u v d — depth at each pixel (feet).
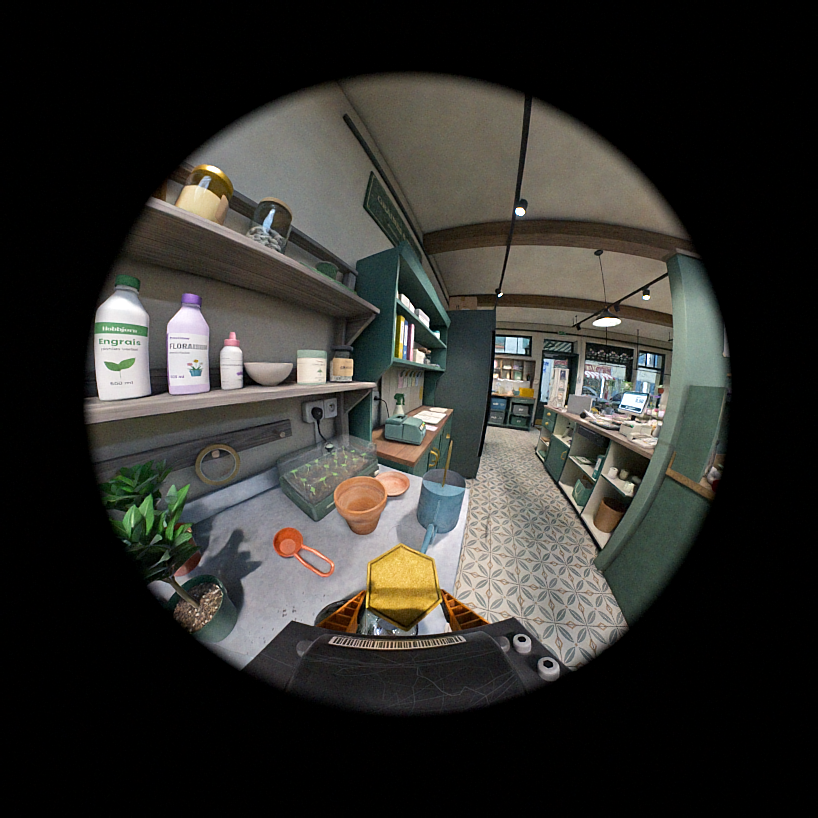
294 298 1.310
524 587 1.735
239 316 1.005
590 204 1.750
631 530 1.248
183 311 0.440
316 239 1.473
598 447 3.809
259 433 1.214
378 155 1.765
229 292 0.872
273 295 1.175
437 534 1.067
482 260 5.667
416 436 2.518
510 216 3.165
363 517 0.905
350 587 0.613
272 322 1.310
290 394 1.011
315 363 1.352
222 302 0.844
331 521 1.103
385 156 1.886
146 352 0.328
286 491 1.219
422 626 0.430
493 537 3.089
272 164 0.648
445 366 5.503
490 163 1.789
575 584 1.427
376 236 2.480
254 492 1.137
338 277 1.965
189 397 0.465
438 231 4.352
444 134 1.338
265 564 0.597
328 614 0.429
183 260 0.417
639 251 1.802
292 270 0.864
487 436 10.445
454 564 0.798
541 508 3.760
